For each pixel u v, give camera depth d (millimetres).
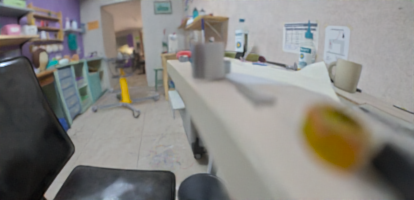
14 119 197
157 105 2121
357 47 153
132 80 4104
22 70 228
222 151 80
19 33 758
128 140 1335
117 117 1820
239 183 59
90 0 2191
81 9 2251
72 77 1731
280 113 77
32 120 246
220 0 996
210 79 163
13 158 174
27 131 227
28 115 237
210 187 620
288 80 169
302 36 375
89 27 2478
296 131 57
